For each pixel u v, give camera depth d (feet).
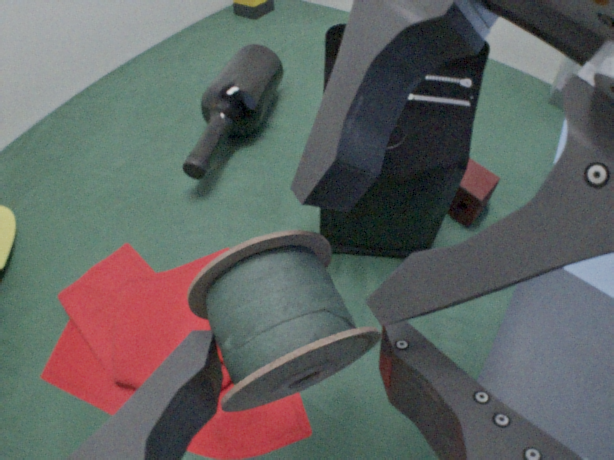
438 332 1.140
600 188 0.205
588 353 3.246
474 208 1.292
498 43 2.070
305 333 0.380
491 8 0.313
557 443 0.266
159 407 0.331
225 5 2.652
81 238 1.370
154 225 1.404
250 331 0.389
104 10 1.872
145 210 1.449
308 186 0.398
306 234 0.453
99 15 1.863
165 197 1.488
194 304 0.469
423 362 0.384
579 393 3.015
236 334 0.397
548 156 1.626
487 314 1.169
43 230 1.395
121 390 1.023
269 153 1.631
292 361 0.350
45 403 0.983
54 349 1.091
